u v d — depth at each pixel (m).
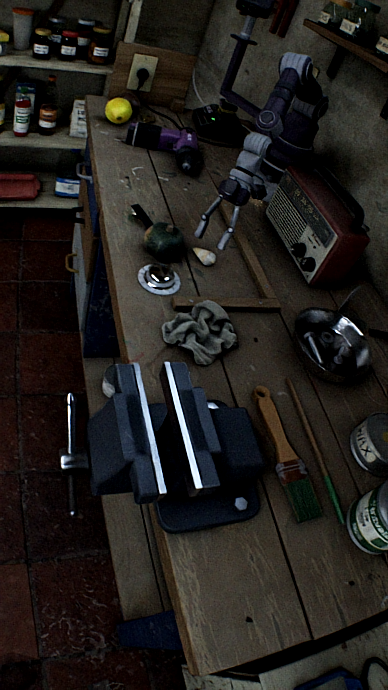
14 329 1.631
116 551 1.035
